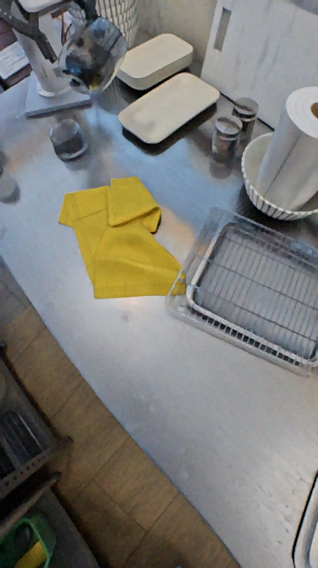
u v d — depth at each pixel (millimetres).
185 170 617
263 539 393
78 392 1234
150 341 509
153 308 527
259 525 399
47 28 557
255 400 463
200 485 425
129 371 494
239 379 477
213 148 611
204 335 506
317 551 383
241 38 553
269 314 507
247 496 414
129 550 1013
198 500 418
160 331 513
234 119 552
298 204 504
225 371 483
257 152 550
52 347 1305
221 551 992
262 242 537
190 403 470
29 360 1292
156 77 679
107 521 1051
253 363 484
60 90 698
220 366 487
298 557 380
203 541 1007
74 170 638
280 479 418
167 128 649
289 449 432
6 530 730
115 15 620
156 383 485
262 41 525
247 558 387
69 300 542
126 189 597
